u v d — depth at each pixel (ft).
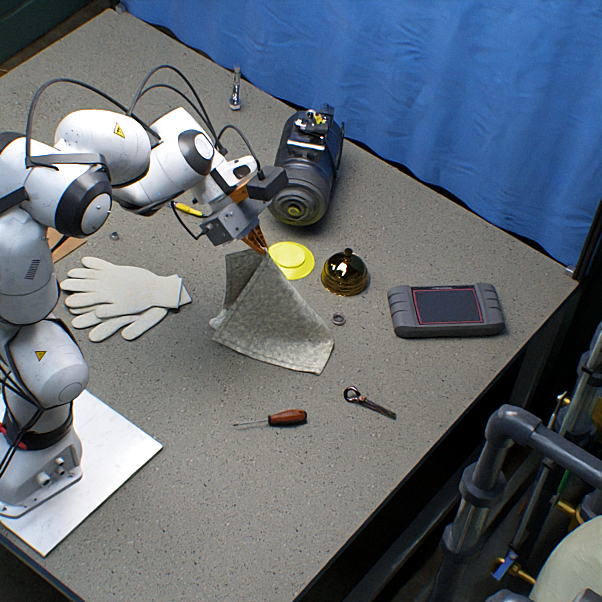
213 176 7.988
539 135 9.084
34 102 6.857
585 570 6.487
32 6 14.162
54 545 7.777
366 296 9.274
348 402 8.664
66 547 7.810
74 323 8.872
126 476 8.123
